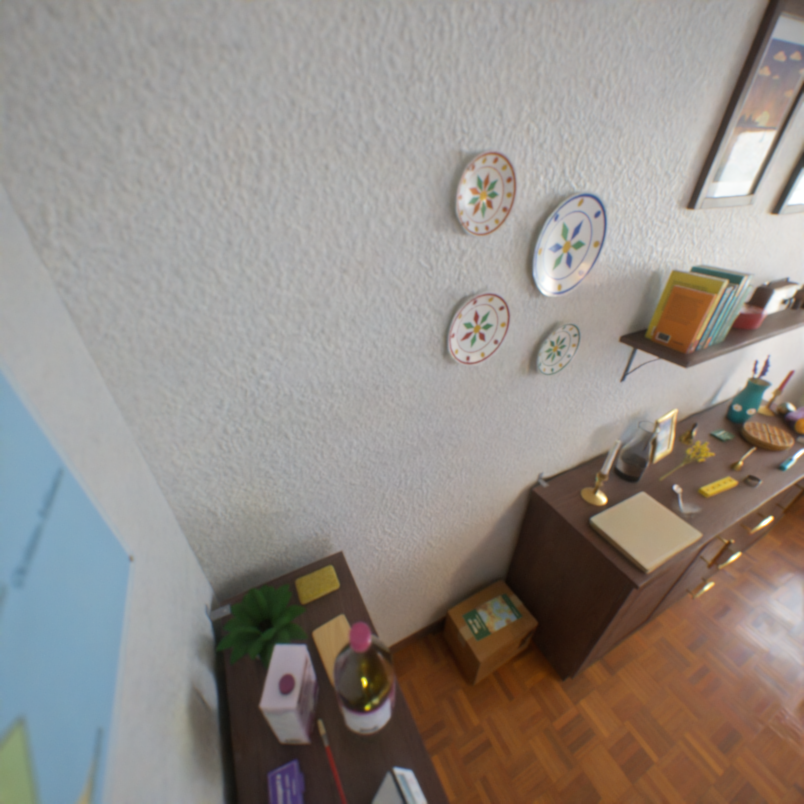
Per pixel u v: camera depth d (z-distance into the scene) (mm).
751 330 1241
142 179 497
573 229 879
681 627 1765
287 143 549
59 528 365
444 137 645
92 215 493
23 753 252
